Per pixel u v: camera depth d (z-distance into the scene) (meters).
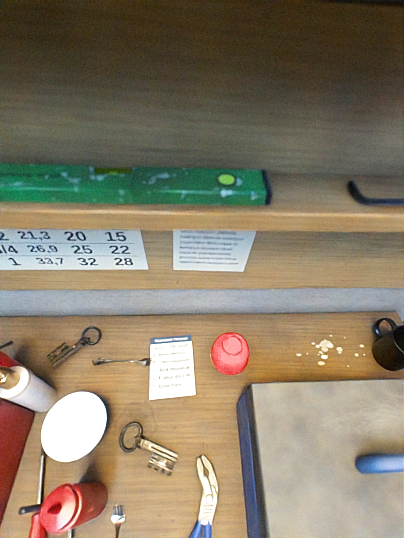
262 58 0.294
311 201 0.369
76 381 0.653
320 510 0.388
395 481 0.412
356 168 0.407
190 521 0.517
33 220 0.321
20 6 0.255
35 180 0.332
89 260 0.546
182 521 0.517
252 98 0.325
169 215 0.324
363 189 0.392
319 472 0.414
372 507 0.393
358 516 0.386
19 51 0.281
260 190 0.344
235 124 0.348
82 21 0.265
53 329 0.727
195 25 0.271
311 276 0.626
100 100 0.320
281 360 0.710
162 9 0.260
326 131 0.360
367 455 0.430
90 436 0.578
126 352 0.701
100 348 0.703
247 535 0.507
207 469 0.557
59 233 0.484
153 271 0.585
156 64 0.294
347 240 0.533
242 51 0.289
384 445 0.440
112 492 0.536
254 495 0.449
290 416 0.457
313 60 0.298
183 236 0.504
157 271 0.586
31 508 0.427
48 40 0.275
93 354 0.693
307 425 0.451
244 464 0.536
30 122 0.336
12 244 0.501
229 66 0.299
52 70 0.295
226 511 0.528
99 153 0.371
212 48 0.286
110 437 0.590
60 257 0.535
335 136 0.366
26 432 0.575
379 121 0.353
